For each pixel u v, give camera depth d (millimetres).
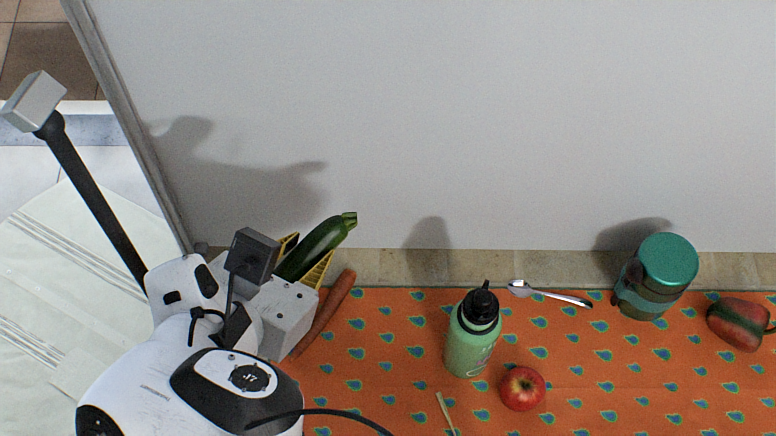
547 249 1364
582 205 1227
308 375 1257
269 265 789
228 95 981
